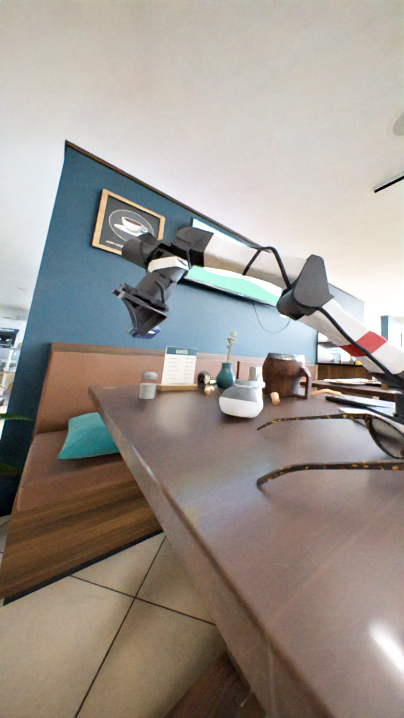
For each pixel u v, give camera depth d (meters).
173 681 0.427
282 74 1.005
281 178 1.573
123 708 0.391
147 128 1.280
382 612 0.087
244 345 1.641
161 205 1.283
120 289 0.375
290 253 2.640
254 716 0.375
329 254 2.610
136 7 0.836
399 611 0.088
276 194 1.726
